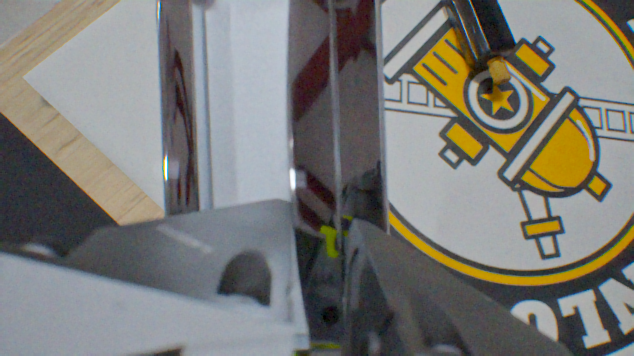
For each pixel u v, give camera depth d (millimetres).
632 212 300
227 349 60
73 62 269
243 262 87
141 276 69
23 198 247
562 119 309
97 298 60
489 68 295
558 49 321
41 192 249
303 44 109
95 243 75
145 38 278
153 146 264
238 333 62
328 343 110
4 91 259
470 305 94
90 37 274
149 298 62
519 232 284
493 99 304
